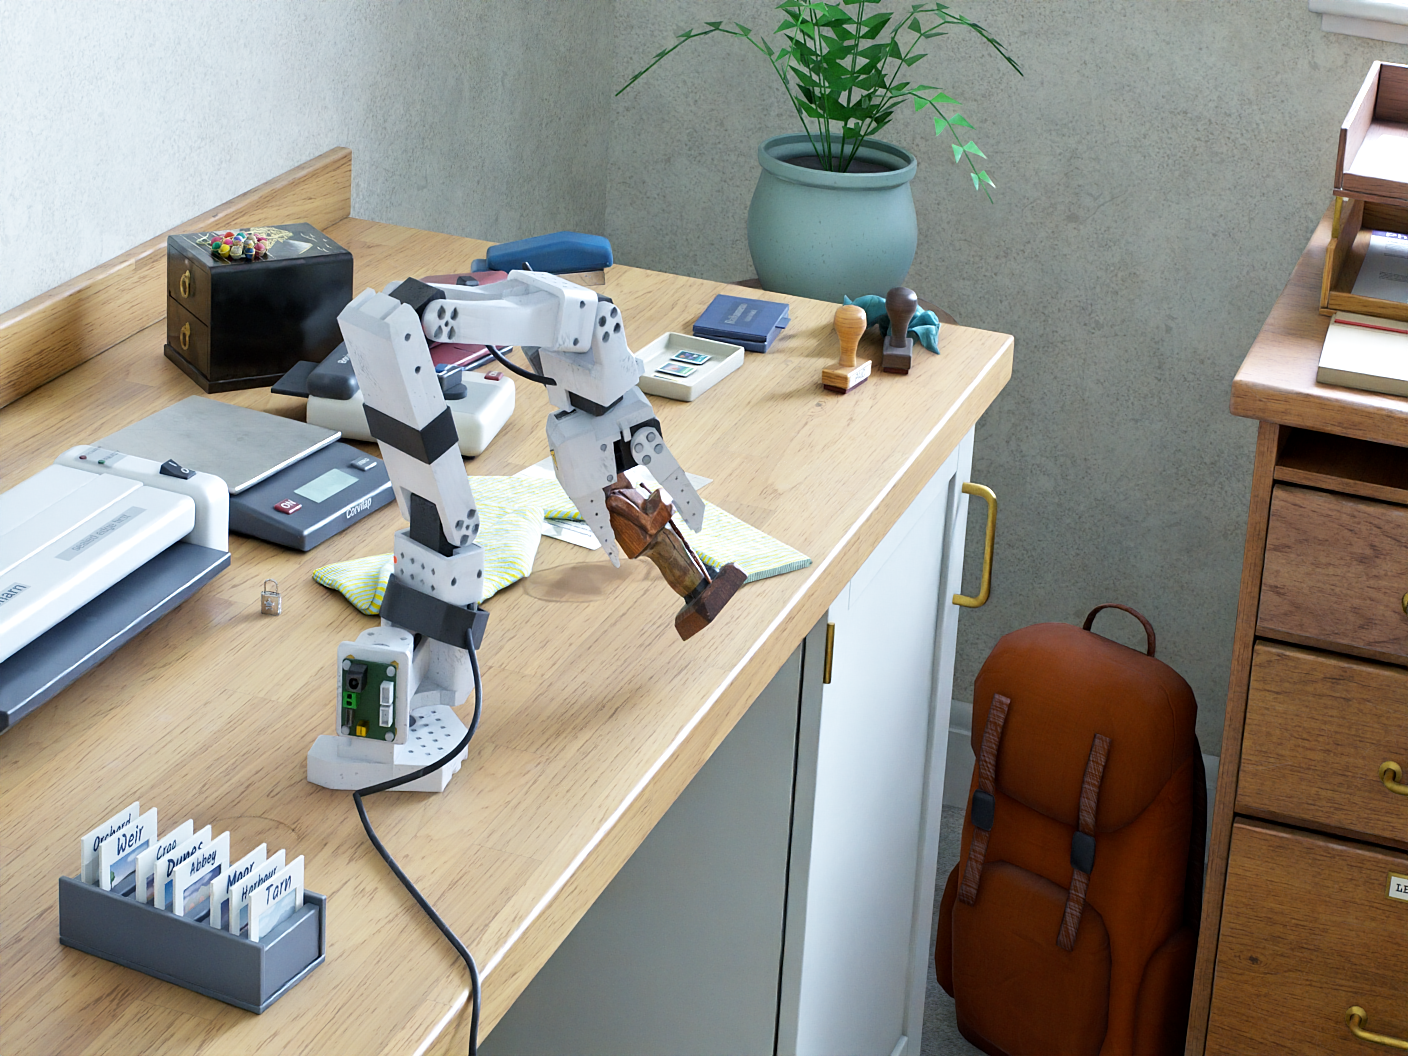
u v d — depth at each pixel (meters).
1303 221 3.314
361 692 1.691
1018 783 2.960
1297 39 3.263
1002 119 3.403
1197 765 3.016
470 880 1.627
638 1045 2.411
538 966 1.616
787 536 2.144
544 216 3.403
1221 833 2.790
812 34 2.881
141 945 1.502
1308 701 2.707
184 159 2.537
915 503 2.487
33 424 2.243
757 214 3.086
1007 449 3.507
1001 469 3.516
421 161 3.035
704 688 1.887
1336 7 3.204
